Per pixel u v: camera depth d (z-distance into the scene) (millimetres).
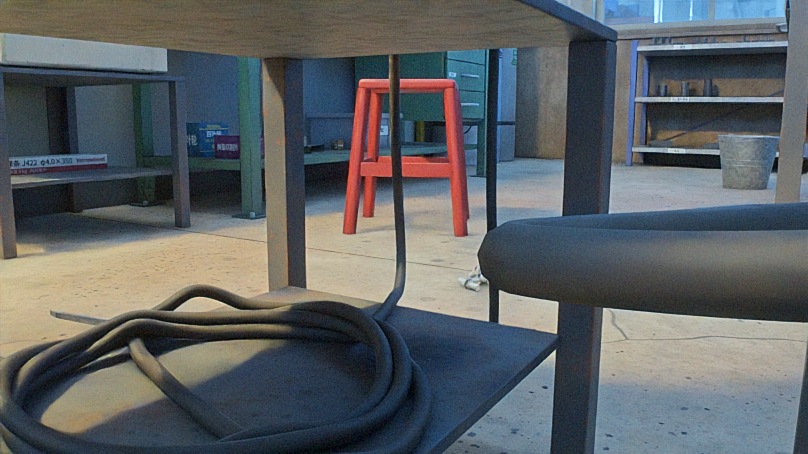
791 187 1713
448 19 448
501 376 509
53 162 1894
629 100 4677
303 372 515
